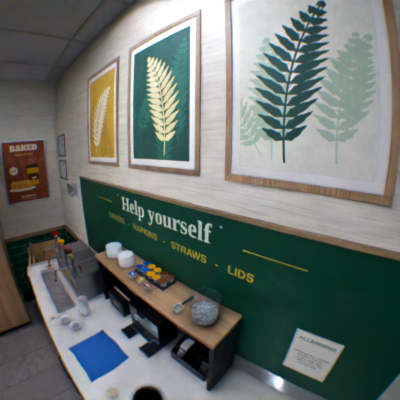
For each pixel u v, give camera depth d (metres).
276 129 0.557
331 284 0.496
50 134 2.139
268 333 0.661
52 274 1.440
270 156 0.586
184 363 0.796
